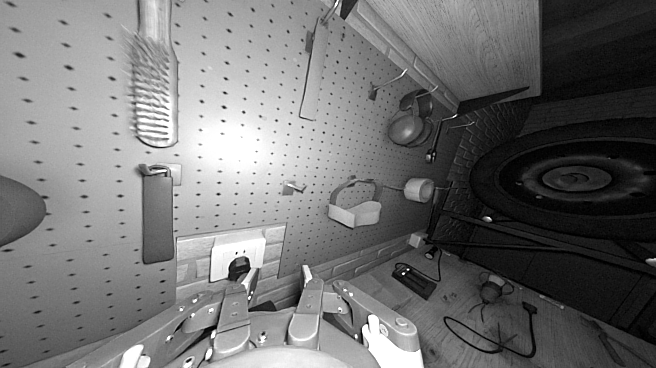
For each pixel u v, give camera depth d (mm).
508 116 1173
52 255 166
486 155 838
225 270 253
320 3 241
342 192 384
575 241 1135
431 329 386
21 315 166
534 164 766
